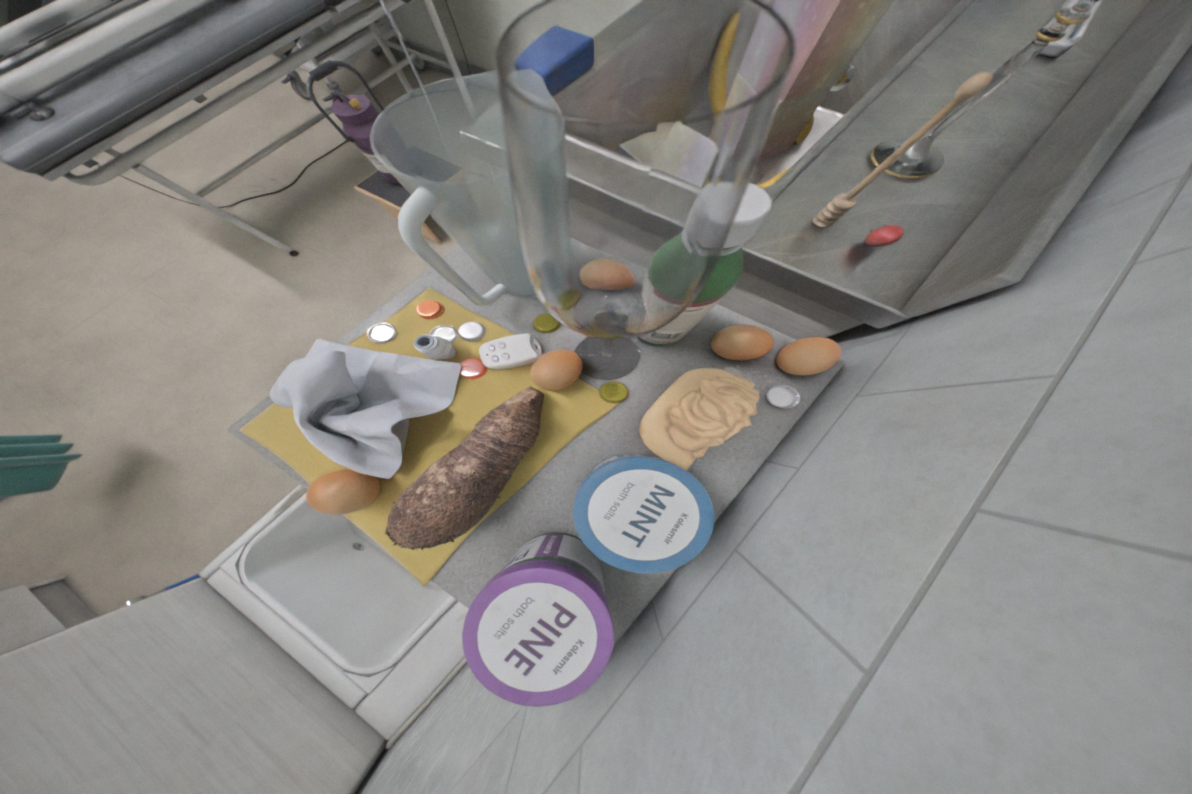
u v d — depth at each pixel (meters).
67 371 1.245
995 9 0.320
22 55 0.763
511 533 0.235
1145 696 0.063
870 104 0.291
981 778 0.071
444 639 0.520
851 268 0.243
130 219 1.456
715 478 0.240
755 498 0.224
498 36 1.330
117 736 0.367
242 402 1.178
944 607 0.098
